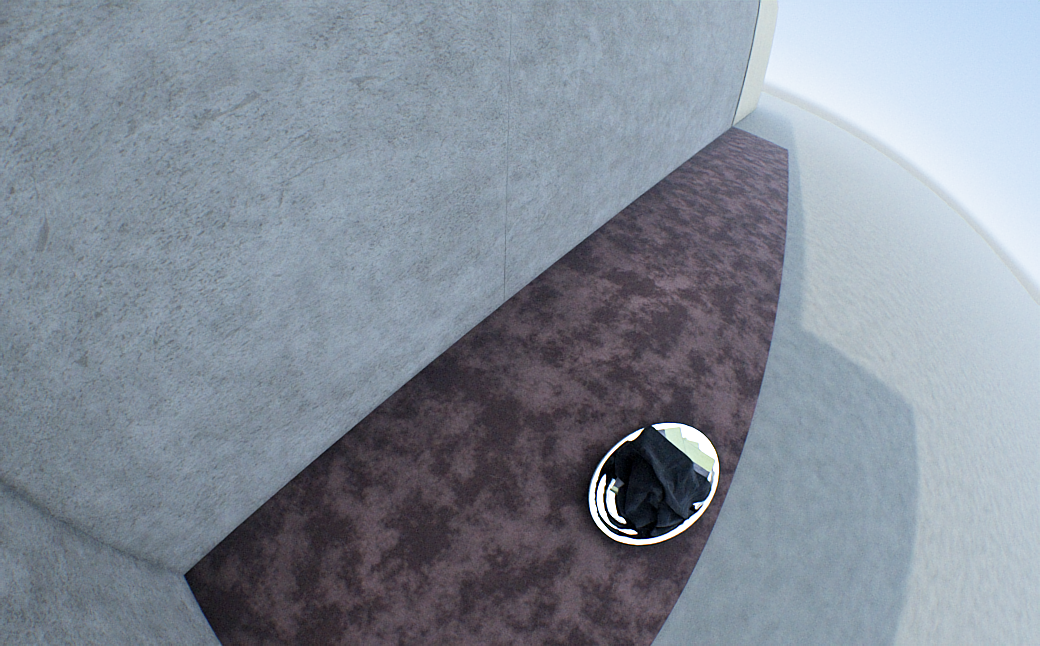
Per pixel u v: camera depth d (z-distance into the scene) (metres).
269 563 0.672
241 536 0.705
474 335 1.217
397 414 0.999
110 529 0.371
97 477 0.342
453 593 0.678
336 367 0.803
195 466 0.558
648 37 1.132
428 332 1.042
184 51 0.243
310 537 0.736
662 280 1.461
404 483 0.858
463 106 0.699
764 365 1.142
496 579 0.705
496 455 0.923
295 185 0.510
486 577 0.707
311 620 0.595
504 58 0.698
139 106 0.235
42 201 0.159
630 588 0.681
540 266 1.422
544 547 0.758
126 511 0.412
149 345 0.403
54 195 0.175
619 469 0.867
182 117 0.300
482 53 0.645
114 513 0.382
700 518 0.788
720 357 1.167
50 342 0.230
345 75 0.465
